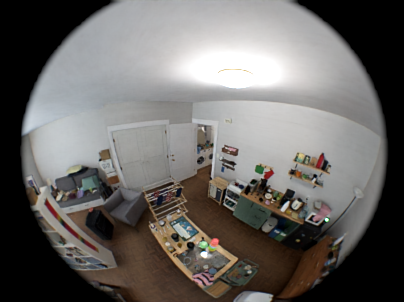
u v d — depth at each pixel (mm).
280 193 1722
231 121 2284
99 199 1853
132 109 2044
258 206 1654
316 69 226
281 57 282
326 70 179
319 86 372
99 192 1826
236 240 1587
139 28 136
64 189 1266
